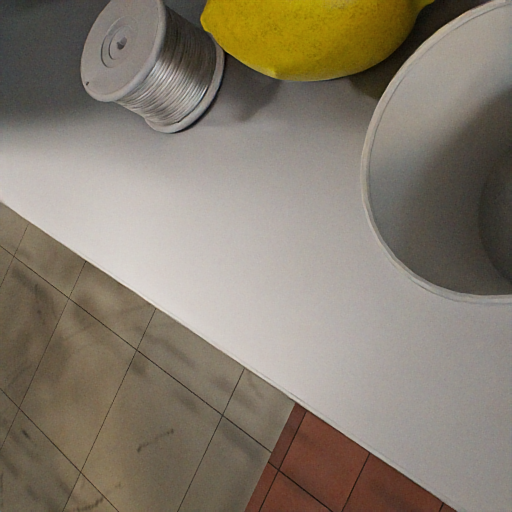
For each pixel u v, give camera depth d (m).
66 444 1.836
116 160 0.482
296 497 1.403
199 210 0.424
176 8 0.483
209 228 0.416
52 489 1.827
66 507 1.781
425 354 0.318
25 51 0.588
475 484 0.292
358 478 1.335
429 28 0.358
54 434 1.872
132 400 1.733
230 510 1.488
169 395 1.665
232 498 1.492
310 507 1.380
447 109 0.292
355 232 0.356
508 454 0.287
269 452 1.465
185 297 0.414
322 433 1.403
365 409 0.329
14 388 2.020
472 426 0.299
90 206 0.487
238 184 0.410
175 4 0.485
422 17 0.362
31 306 2.064
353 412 0.333
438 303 0.321
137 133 0.476
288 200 0.386
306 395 0.350
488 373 0.300
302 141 0.390
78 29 0.548
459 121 0.298
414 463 0.310
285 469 1.433
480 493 0.290
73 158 0.512
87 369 1.856
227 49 0.351
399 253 0.263
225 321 0.392
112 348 1.819
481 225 0.313
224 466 1.524
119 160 0.480
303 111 0.394
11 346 2.076
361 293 0.345
